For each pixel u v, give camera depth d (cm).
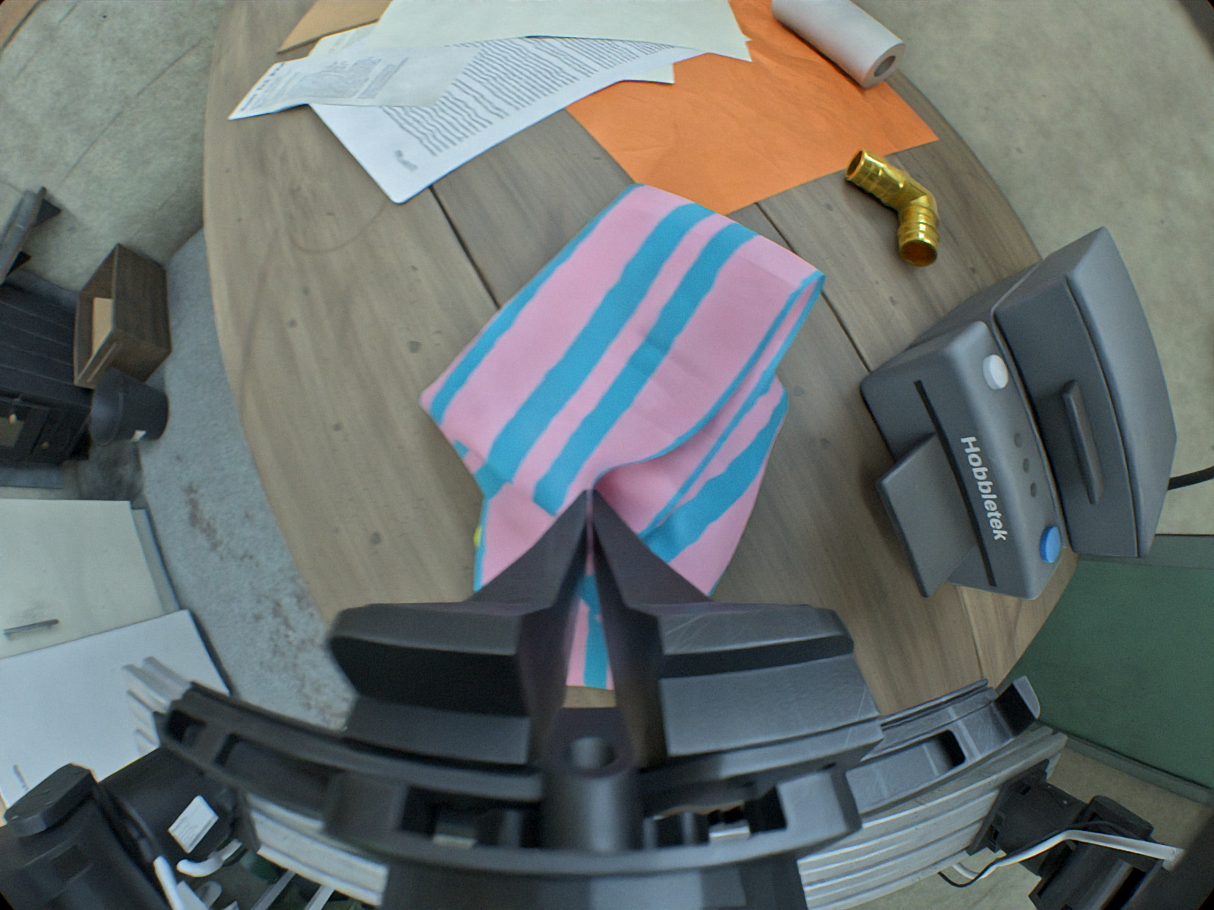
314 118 18.1
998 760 15.9
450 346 17.3
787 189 19.4
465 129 18.4
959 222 20.7
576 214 18.3
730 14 21.3
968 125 21.2
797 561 17.5
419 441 16.8
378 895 11.4
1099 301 7.5
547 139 18.7
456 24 19.3
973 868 41.4
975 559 14.2
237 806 10.3
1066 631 48.2
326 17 18.8
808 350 18.5
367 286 17.3
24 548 29.8
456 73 18.7
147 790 6.6
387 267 17.4
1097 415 8.4
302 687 82.2
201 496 84.5
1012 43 11.7
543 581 7.7
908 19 18.0
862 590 17.6
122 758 31.6
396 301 17.3
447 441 16.9
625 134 19.0
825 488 17.9
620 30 19.9
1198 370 9.6
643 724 5.9
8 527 26.1
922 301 19.4
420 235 17.7
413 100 18.4
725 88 20.0
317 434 16.5
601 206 18.5
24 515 32.1
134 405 69.4
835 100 20.8
